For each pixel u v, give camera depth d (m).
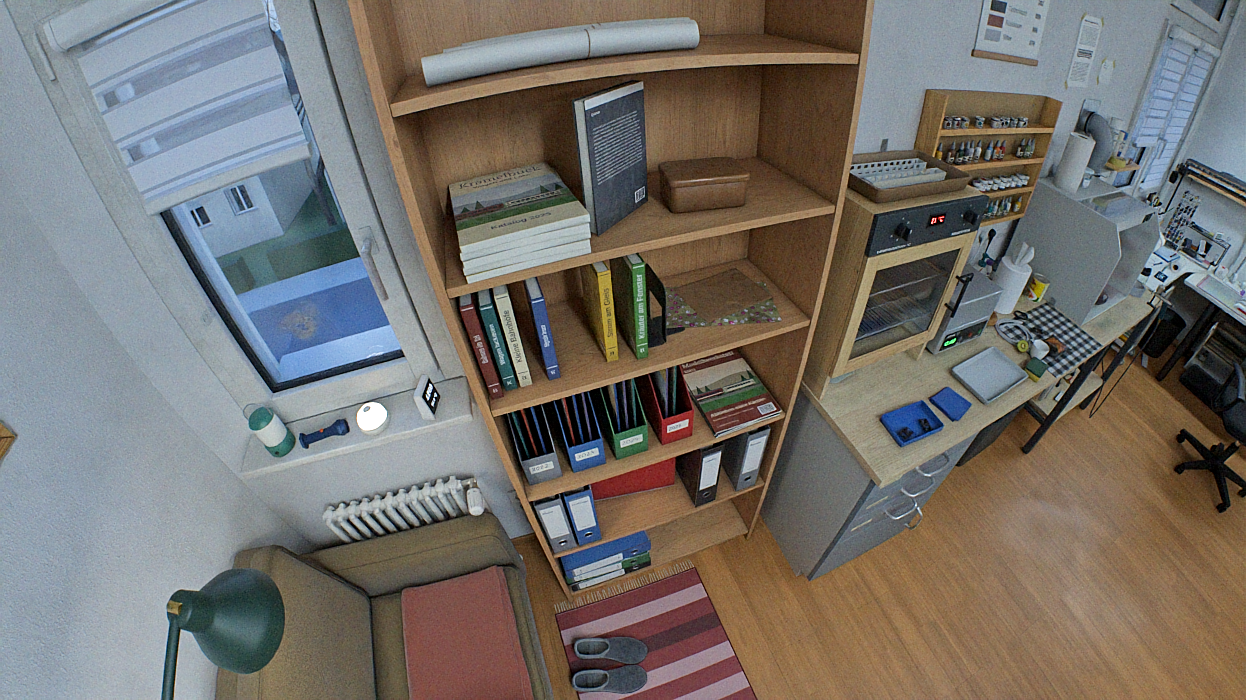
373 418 1.096
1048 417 1.794
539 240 0.727
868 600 1.580
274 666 0.786
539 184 0.847
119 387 0.792
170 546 0.819
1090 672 1.132
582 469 1.203
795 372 1.197
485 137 0.874
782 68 0.887
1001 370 1.321
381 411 1.119
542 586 1.755
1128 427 1.948
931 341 1.391
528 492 1.162
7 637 0.354
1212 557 1.267
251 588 0.470
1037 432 1.868
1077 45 1.181
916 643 1.413
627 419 1.163
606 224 0.824
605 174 0.770
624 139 0.779
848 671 1.386
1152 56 1.350
